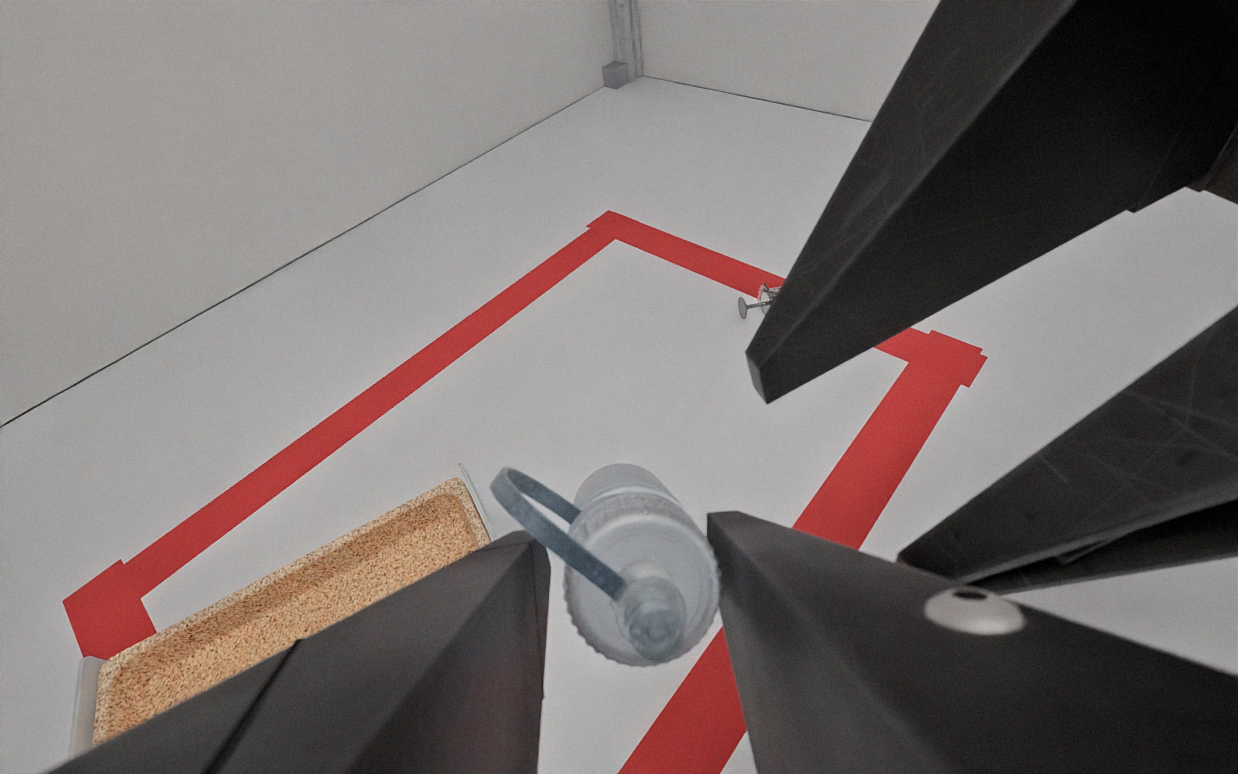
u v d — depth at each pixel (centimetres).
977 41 6.8
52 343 47.0
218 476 40.4
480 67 65.1
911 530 31.6
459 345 46.8
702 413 38.9
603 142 69.0
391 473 38.7
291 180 55.3
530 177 65.2
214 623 30.6
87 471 42.3
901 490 33.3
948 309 42.8
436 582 6.3
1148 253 44.3
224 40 46.5
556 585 31.9
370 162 60.4
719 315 45.4
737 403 39.2
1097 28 6.4
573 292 49.8
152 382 48.4
